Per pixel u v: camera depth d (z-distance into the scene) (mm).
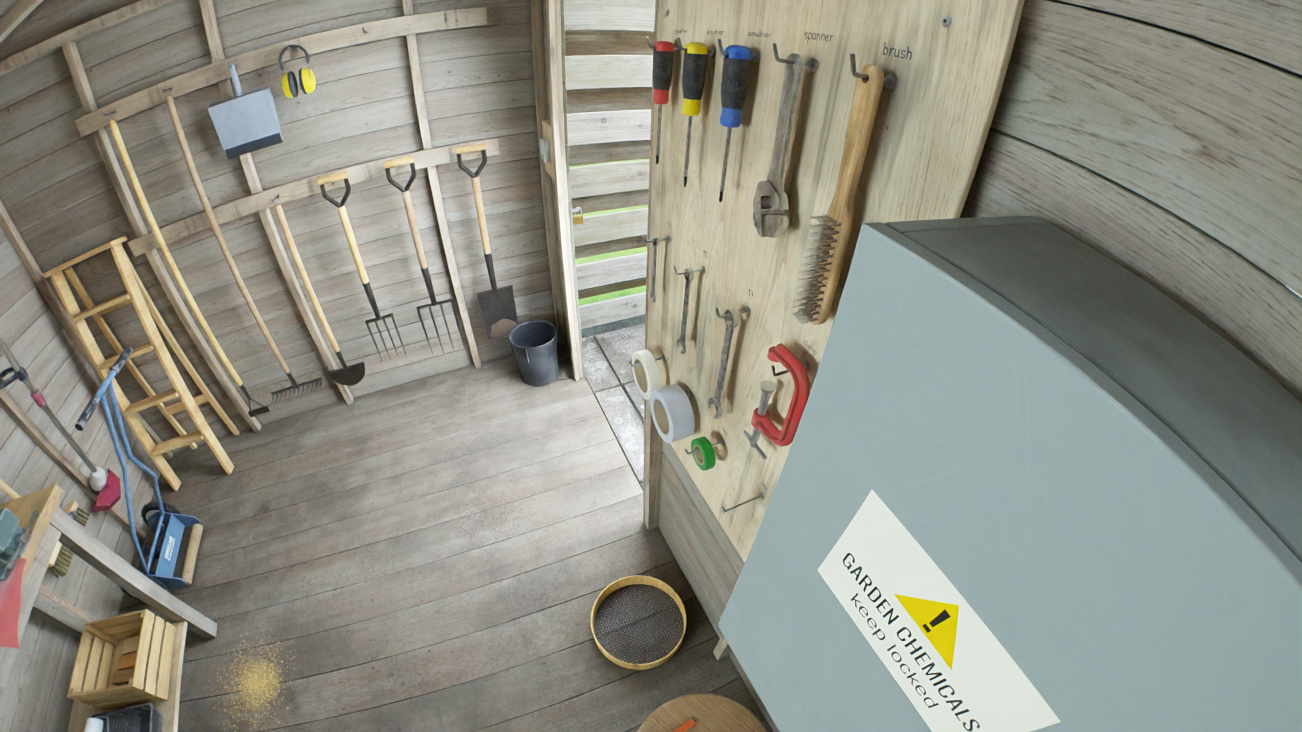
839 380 228
